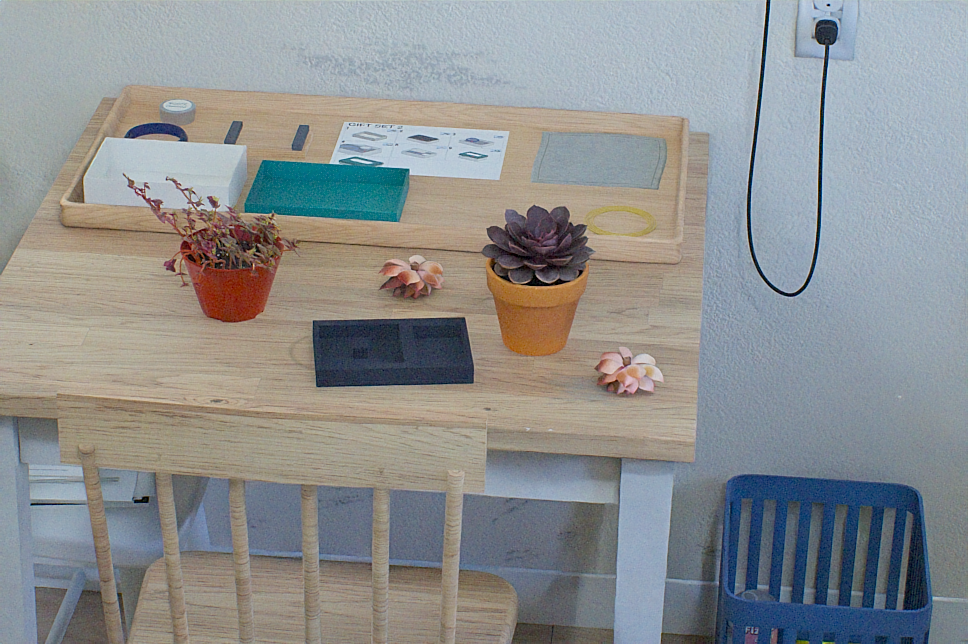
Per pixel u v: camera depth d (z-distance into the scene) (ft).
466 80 10.725
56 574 11.039
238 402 7.717
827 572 11.459
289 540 11.762
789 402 11.226
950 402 11.155
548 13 10.567
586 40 10.602
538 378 8.822
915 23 10.440
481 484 7.737
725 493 11.449
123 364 8.841
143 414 7.731
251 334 9.051
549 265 8.971
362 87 10.781
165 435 7.753
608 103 10.711
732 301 11.045
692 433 8.520
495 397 8.701
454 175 10.183
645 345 9.047
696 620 11.714
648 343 9.060
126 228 9.736
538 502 11.556
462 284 9.424
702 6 10.493
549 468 8.716
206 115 10.649
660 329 9.153
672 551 11.601
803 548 11.417
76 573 11.013
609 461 8.683
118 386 8.706
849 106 10.618
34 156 11.056
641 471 8.625
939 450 11.259
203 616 9.155
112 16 10.748
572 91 10.703
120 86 10.880
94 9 10.742
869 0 10.416
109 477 9.833
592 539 11.612
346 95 10.803
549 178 10.177
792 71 10.576
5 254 11.270
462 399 8.684
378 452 7.710
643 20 10.542
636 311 9.269
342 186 10.059
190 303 9.245
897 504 11.278
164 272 9.454
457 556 7.892
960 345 11.034
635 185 10.138
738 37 10.535
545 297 8.792
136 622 9.116
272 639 9.042
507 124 10.629
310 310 9.219
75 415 7.763
